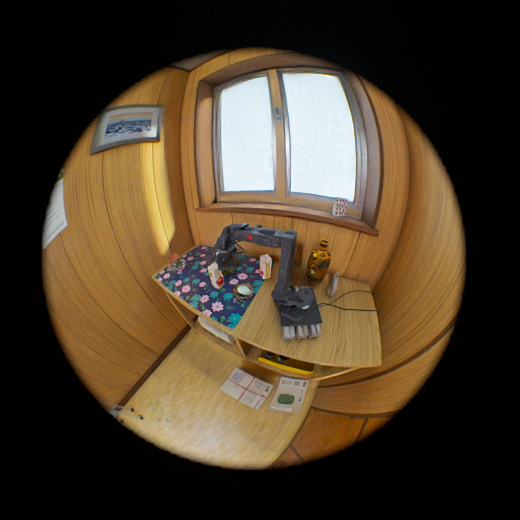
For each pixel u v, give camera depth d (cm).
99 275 28.3
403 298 20.8
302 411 34.6
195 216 77.2
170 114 27.5
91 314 19.8
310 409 33.6
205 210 66.8
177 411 27.9
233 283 53.7
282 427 24.5
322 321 35.4
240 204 64.2
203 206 70.7
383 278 38.5
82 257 17.6
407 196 18.2
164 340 71.8
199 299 45.8
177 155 52.5
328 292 43.1
